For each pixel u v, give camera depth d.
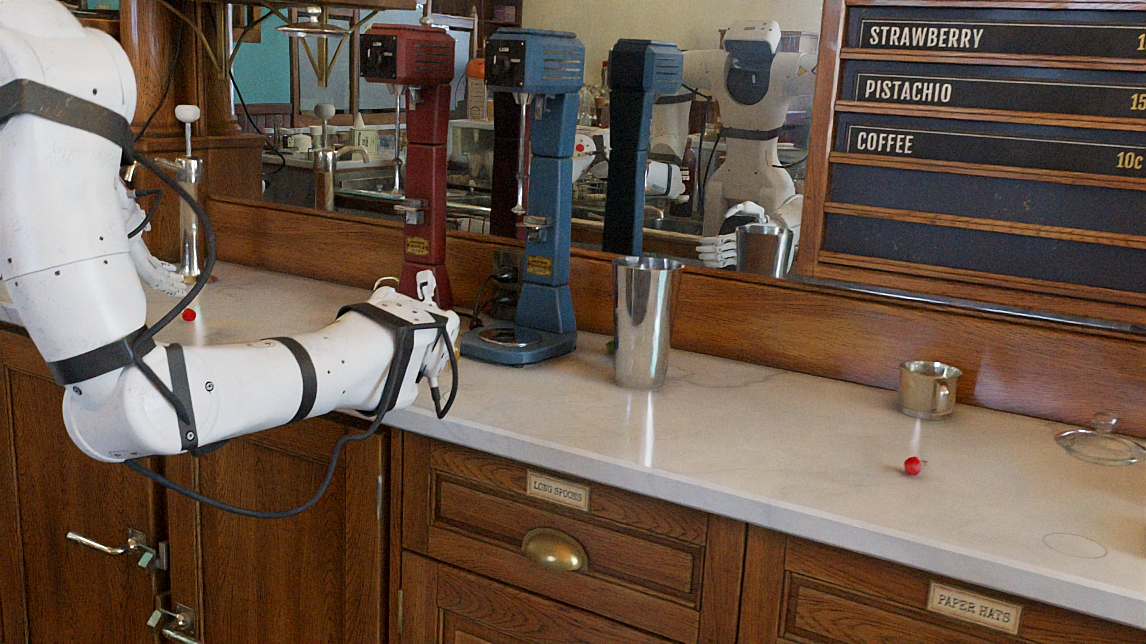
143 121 2.166
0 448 1.945
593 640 1.340
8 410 1.913
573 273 1.833
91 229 0.815
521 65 1.530
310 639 1.615
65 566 1.918
